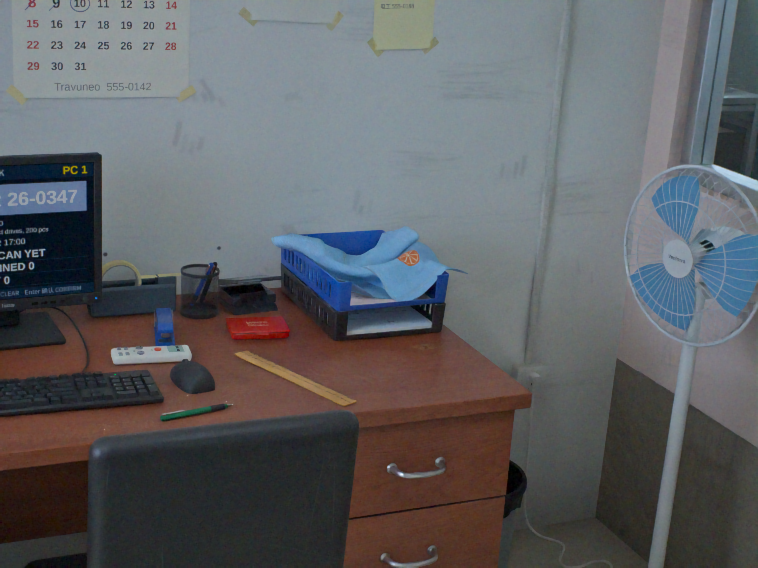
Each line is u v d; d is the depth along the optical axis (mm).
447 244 3045
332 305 2578
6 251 2415
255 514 1843
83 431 2102
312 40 2745
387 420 2280
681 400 2706
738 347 2905
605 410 3408
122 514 1753
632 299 3281
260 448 1797
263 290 2754
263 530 1861
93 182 2449
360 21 2776
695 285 2636
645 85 3127
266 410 2232
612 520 3436
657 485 3233
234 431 1782
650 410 3240
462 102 2939
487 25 2902
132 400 2208
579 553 3318
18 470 2714
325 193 2873
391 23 2804
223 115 2719
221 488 1800
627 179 3195
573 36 3002
